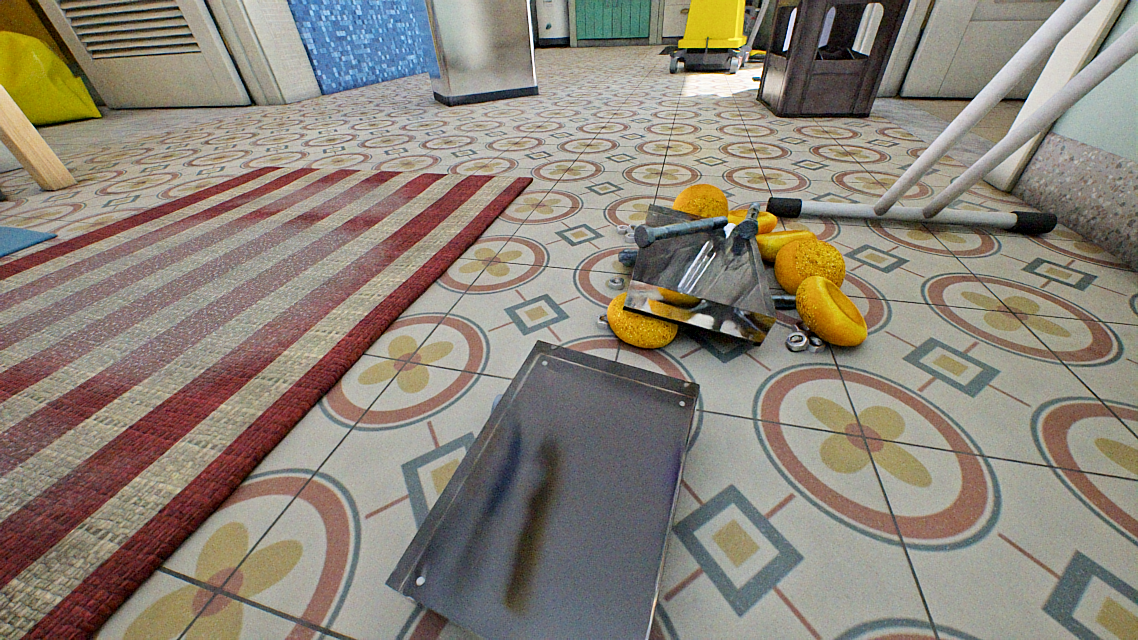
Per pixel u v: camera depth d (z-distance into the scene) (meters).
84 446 0.310
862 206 0.578
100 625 0.217
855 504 0.257
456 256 0.540
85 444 0.312
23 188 0.920
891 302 0.429
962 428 0.299
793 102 1.144
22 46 1.541
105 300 0.487
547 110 1.399
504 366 0.373
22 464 0.298
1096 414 0.303
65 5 1.689
